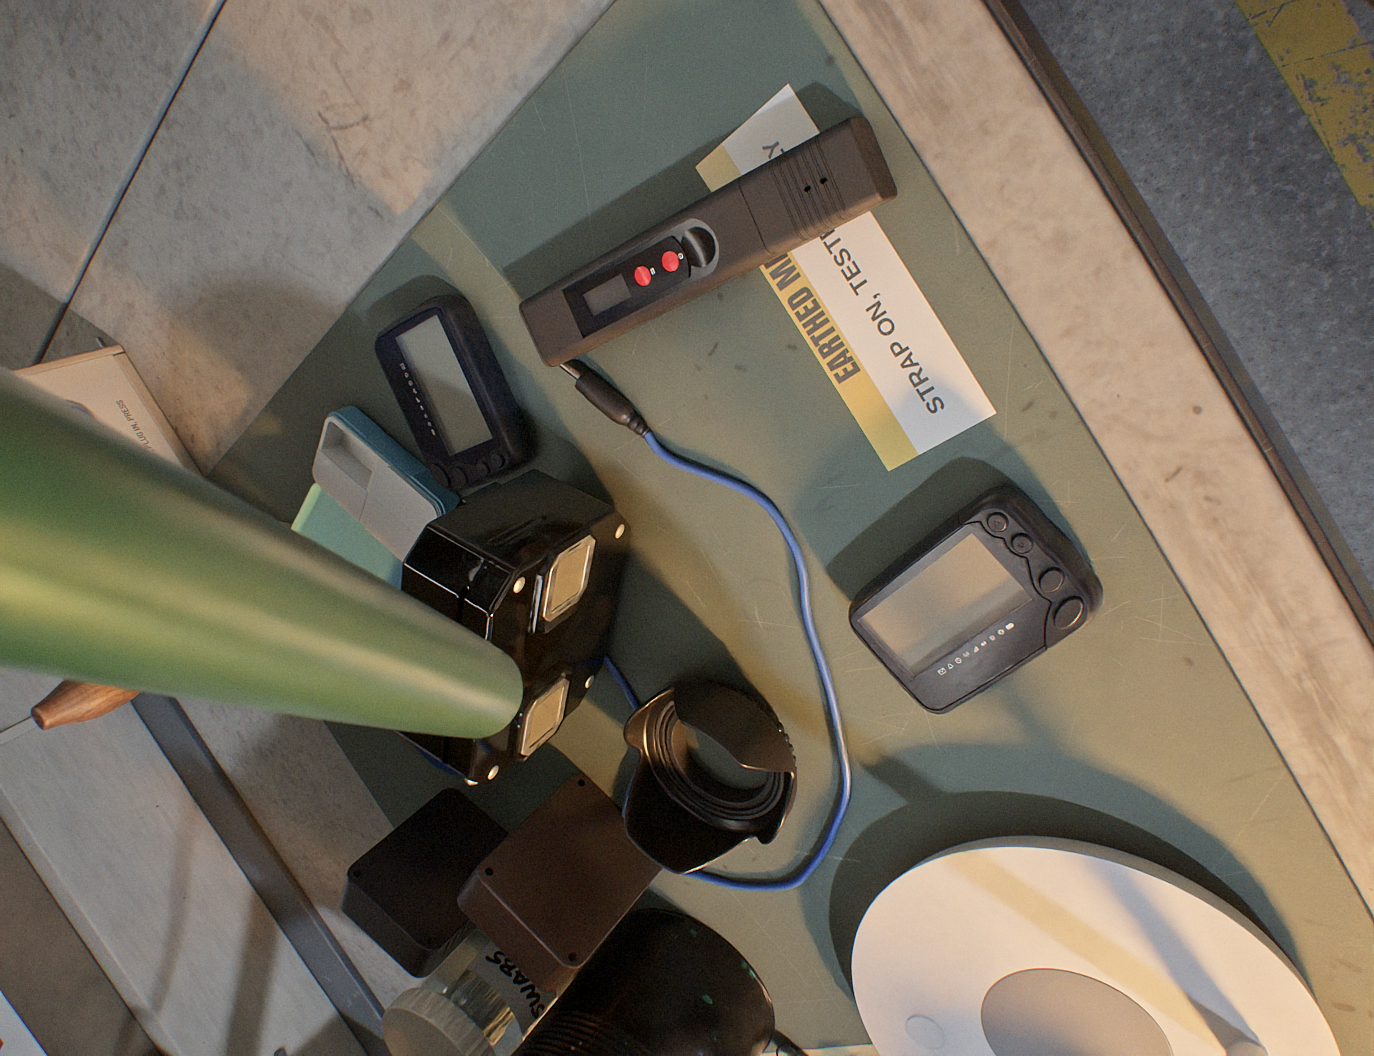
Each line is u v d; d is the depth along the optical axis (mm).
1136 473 310
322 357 490
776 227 319
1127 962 355
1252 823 329
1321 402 1034
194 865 736
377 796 615
